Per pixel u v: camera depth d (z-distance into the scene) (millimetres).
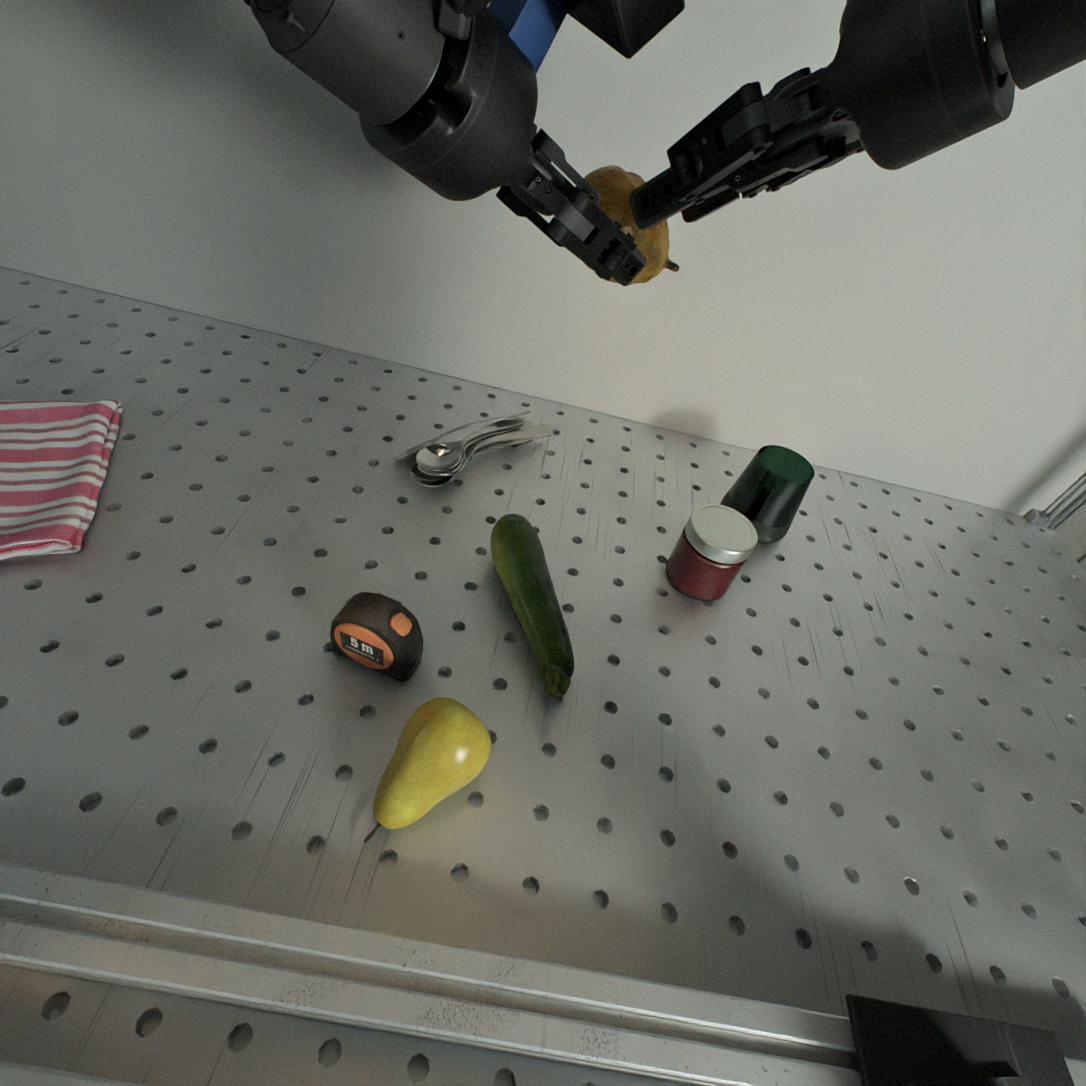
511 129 262
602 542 663
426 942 337
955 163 604
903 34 226
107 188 718
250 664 475
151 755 413
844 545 759
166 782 403
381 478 663
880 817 494
